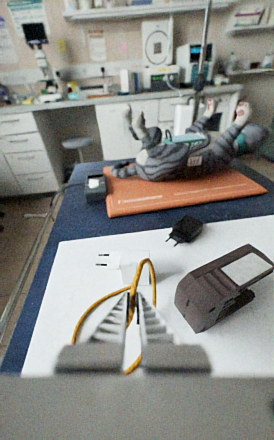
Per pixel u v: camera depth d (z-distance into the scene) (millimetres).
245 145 496
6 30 1627
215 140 437
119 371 69
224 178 509
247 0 1675
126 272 262
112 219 425
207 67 1583
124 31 1711
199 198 438
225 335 220
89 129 2201
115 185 525
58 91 1932
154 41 1655
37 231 1645
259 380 59
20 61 1764
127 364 205
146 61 1726
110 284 287
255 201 439
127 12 1489
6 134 1628
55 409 51
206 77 1627
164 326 103
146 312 121
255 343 212
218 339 218
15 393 55
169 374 68
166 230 377
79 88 1804
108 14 1485
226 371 194
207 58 1563
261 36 1840
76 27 1663
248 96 2160
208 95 1732
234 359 201
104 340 93
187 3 1483
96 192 472
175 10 1514
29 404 52
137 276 165
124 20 1667
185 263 308
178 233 339
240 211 413
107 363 69
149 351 74
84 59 1803
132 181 537
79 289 284
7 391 56
